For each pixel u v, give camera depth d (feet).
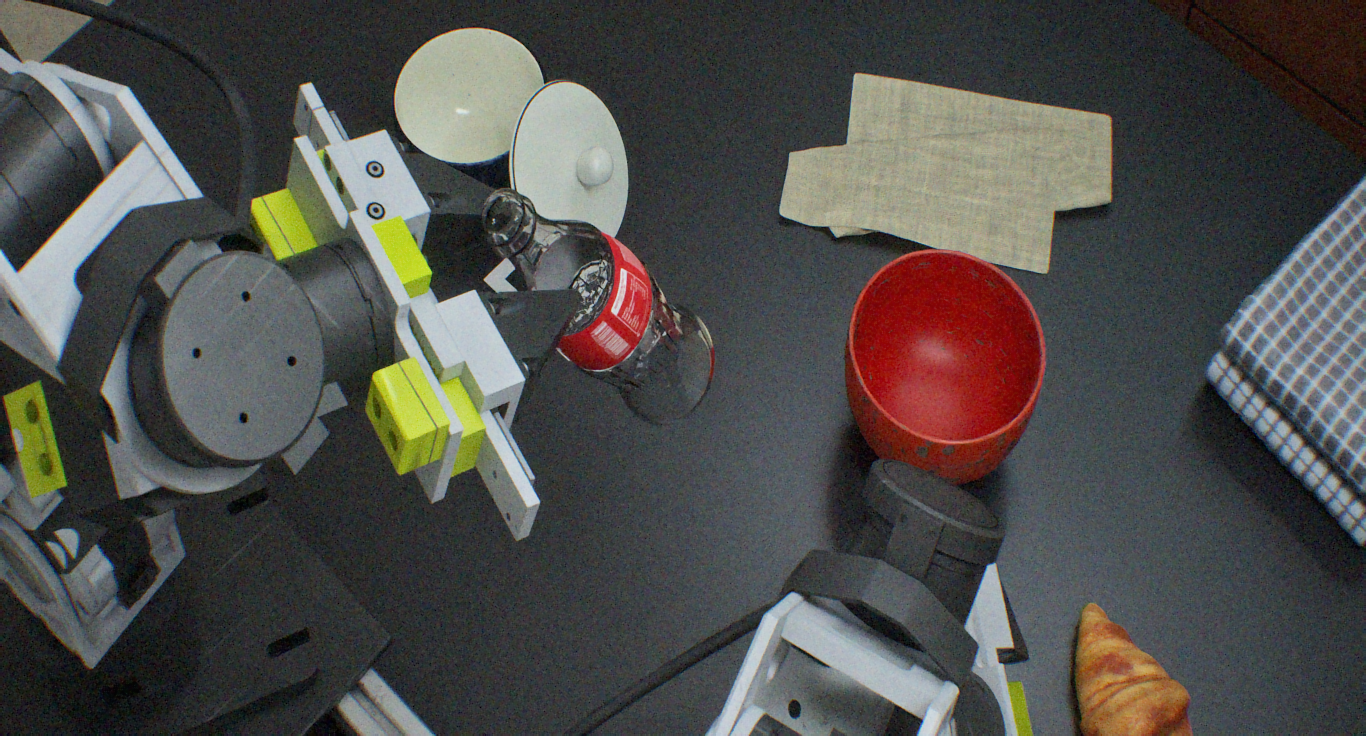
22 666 3.262
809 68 4.229
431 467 2.352
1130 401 3.767
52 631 3.049
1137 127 4.151
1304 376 3.533
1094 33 4.300
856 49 4.261
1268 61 5.031
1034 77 4.225
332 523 3.605
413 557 3.568
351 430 3.716
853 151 4.057
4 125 2.116
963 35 4.289
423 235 2.507
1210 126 4.157
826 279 3.920
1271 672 3.447
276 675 3.266
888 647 2.362
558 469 3.674
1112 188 4.058
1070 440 3.718
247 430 1.966
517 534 2.339
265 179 4.049
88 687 3.116
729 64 4.232
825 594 2.334
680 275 3.922
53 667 3.033
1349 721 3.392
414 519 3.612
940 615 2.322
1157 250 3.970
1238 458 3.697
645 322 2.718
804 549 3.586
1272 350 3.565
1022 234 3.966
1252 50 5.051
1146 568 3.566
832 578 2.350
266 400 1.982
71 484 2.176
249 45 4.256
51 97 2.142
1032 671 3.452
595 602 3.523
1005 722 2.683
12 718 3.208
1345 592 3.536
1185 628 3.498
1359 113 4.879
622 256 2.682
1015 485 3.663
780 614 2.260
